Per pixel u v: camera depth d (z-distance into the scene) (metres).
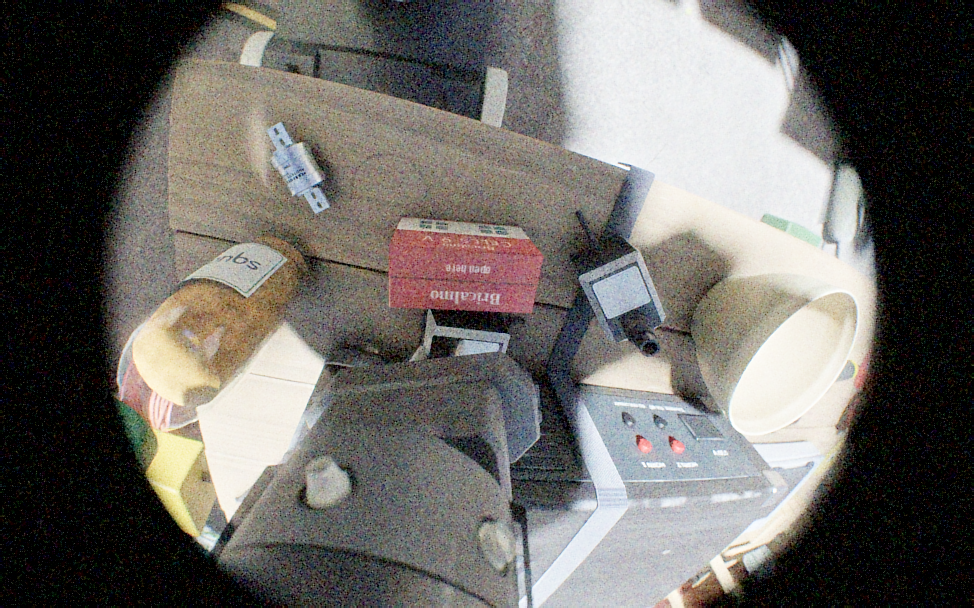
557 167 0.271
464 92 0.694
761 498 0.279
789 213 1.165
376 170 0.255
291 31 0.629
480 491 0.096
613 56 0.877
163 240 0.926
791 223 1.037
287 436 0.360
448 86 0.685
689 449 0.307
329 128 0.237
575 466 0.257
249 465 0.375
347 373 0.178
